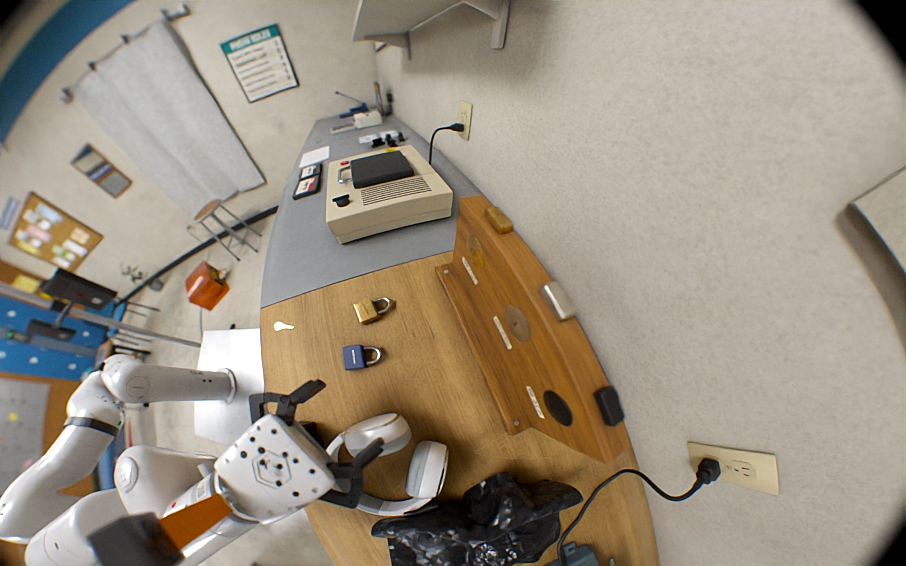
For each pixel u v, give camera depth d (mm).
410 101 639
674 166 96
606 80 95
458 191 495
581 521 148
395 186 373
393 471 217
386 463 223
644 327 195
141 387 129
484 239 206
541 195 308
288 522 544
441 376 290
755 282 58
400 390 279
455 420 258
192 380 253
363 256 391
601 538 118
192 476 71
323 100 977
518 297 181
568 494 139
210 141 748
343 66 764
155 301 1266
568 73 123
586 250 265
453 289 337
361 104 1134
